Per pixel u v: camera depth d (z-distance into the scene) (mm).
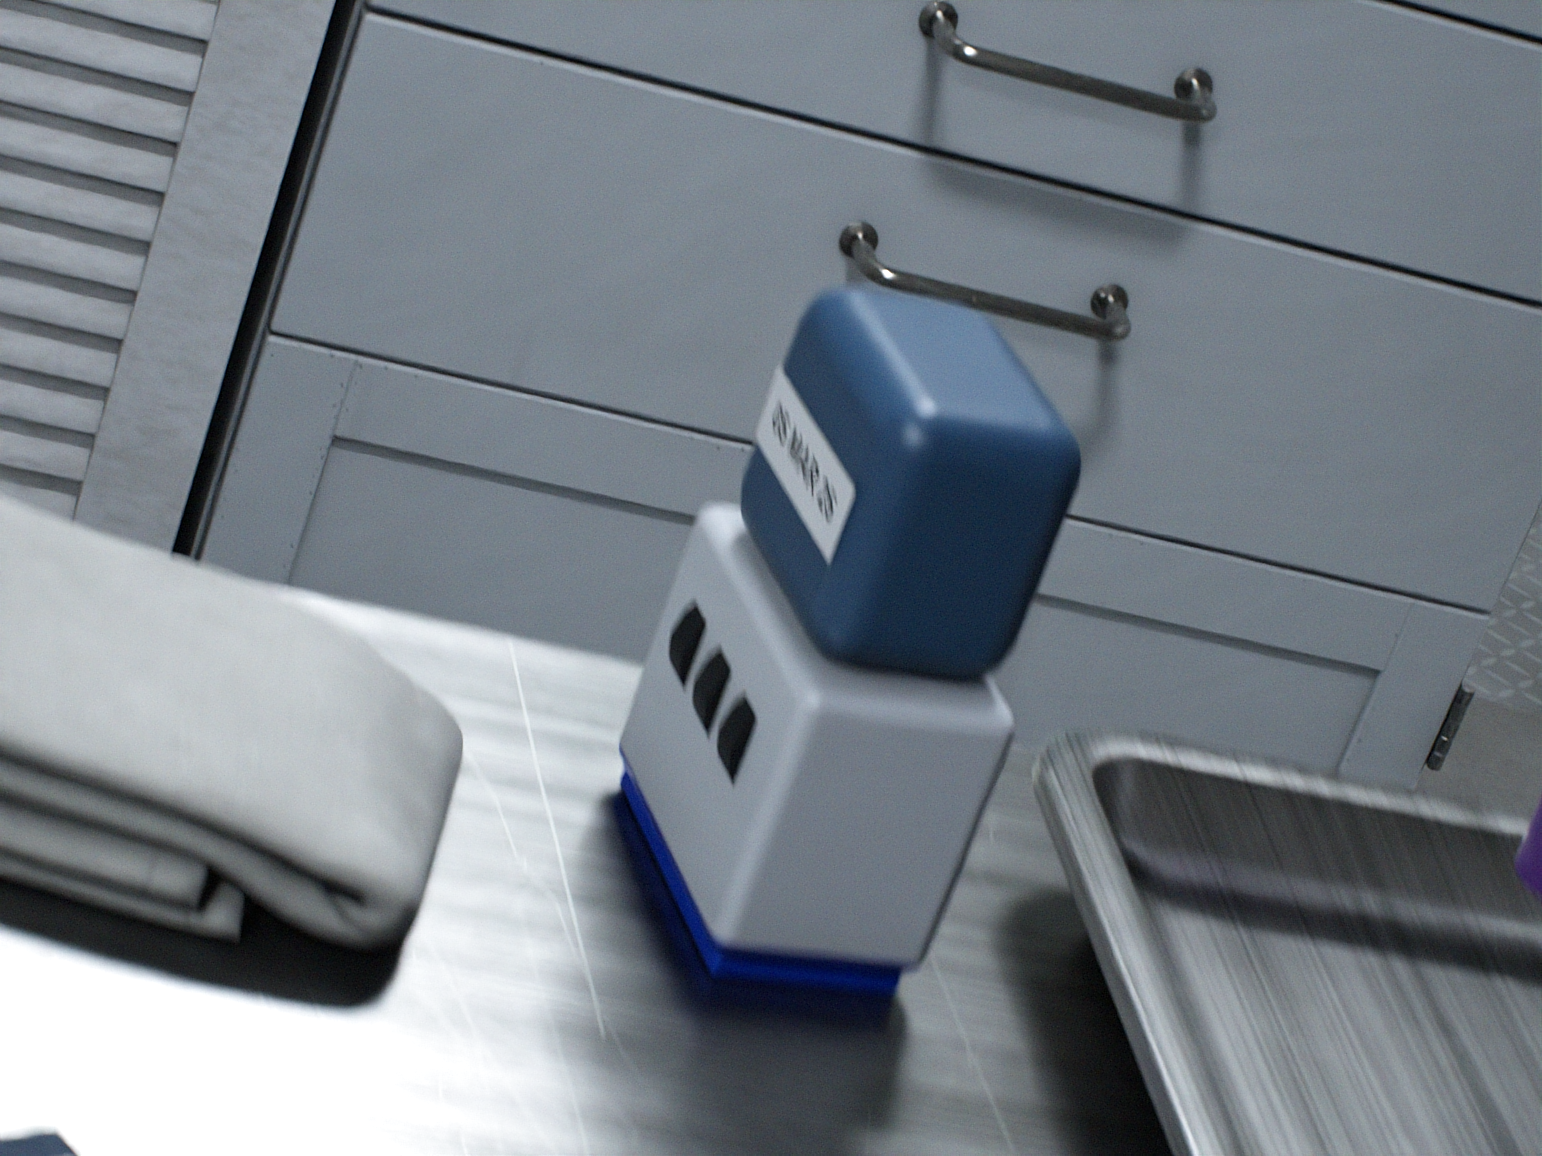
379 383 2105
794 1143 558
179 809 549
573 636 2192
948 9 2050
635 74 2057
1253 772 643
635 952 587
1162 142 2102
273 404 2102
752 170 2078
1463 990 644
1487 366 2187
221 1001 545
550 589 2177
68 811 550
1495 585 2250
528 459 2136
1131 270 2133
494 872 593
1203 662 2252
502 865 596
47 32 2001
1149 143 2101
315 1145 524
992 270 2122
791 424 583
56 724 550
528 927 584
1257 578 2227
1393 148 2121
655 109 2056
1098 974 622
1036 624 2227
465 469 2138
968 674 577
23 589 576
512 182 2064
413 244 2072
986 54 2020
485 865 594
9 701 550
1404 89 2106
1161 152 2104
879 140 2084
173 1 2004
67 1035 528
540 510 2155
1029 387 575
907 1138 568
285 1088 533
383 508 2142
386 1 2012
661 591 2186
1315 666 2263
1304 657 2259
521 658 650
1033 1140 577
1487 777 3030
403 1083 542
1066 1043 602
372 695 590
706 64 2049
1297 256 2142
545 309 2098
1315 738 2284
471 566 2164
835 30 2050
